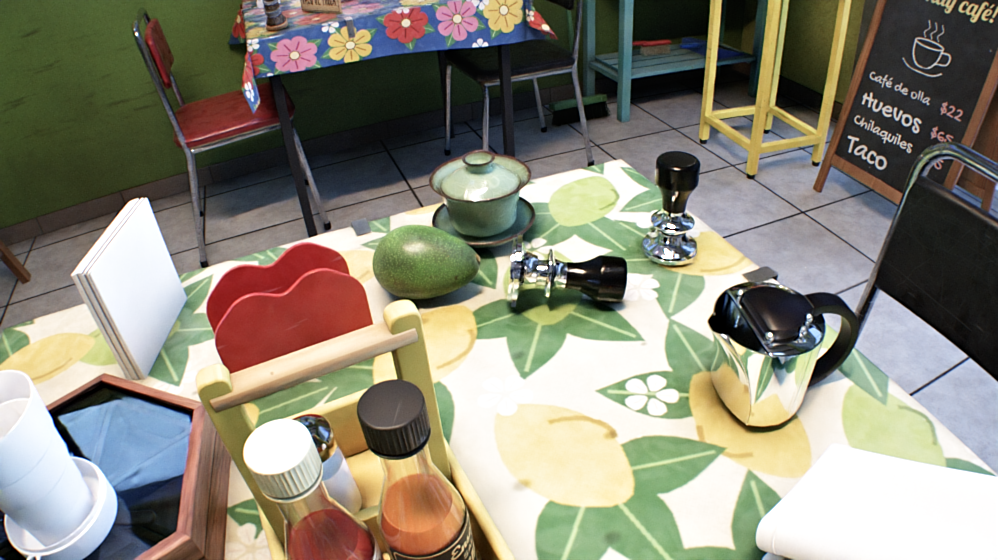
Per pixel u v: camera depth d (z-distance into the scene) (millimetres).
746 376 421
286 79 2436
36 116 2062
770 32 1961
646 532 391
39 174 2180
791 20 2845
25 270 2005
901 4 1775
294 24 1617
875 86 1925
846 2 1979
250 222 2241
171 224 2276
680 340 537
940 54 1681
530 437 462
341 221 2202
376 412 253
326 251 534
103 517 336
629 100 2723
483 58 2168
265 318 480
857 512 320
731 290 460
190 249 2118
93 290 464
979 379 1414
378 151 2660
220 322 461
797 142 2279
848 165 2069
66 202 2291
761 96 2106
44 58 1968
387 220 724
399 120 2734
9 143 2061
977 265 634
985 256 622
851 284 1768
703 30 3102
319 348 279
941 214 667
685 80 3223
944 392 1394
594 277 555
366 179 2453
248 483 294
